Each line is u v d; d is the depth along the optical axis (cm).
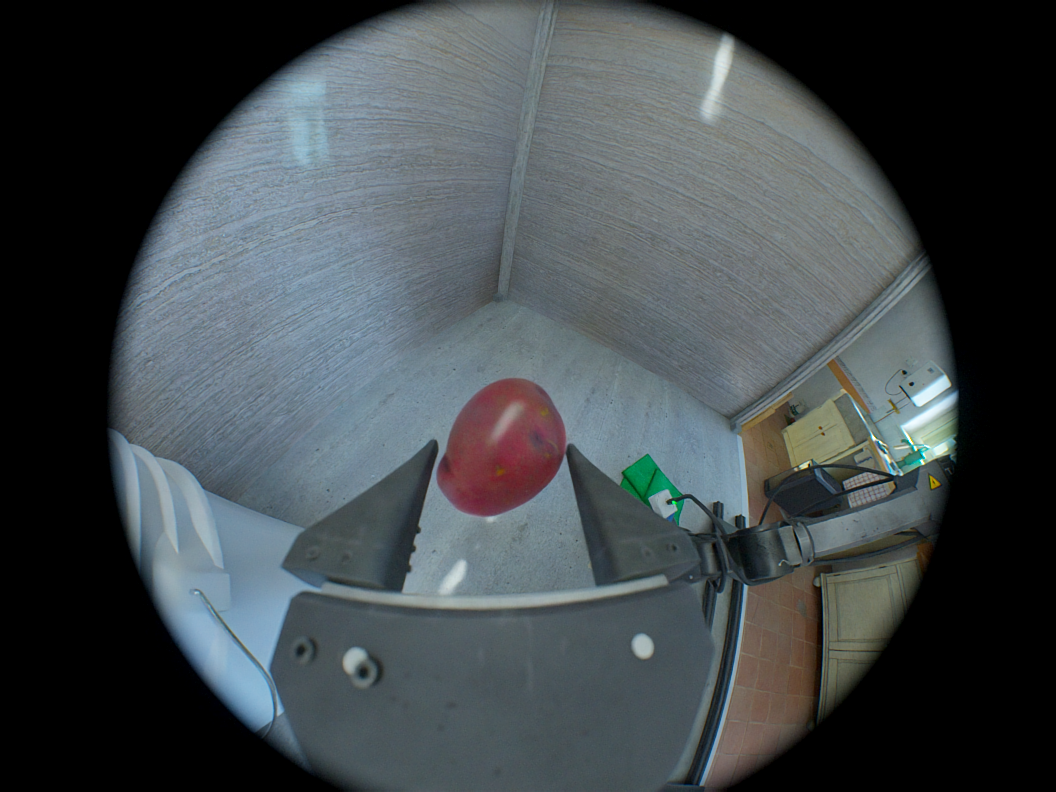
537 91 34.3
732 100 21.8
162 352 13.1
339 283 32.6
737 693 70.6
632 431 59.3
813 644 84.6
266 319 24.5
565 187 50.5
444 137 30.6
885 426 121.8
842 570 113.1
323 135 16.8
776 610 100.7
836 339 38.2
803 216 29.0
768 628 93.5
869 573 76.3
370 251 34.3
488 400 11.0
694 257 48.1
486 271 69.3
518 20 19.1
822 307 37.2
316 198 21.6
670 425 63.9
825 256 30.7
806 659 78.5
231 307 19.3
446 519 38.3
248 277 19.6
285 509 31.4
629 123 34.0
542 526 41.1
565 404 59.9
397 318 49.1
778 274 39.5
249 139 10.6
